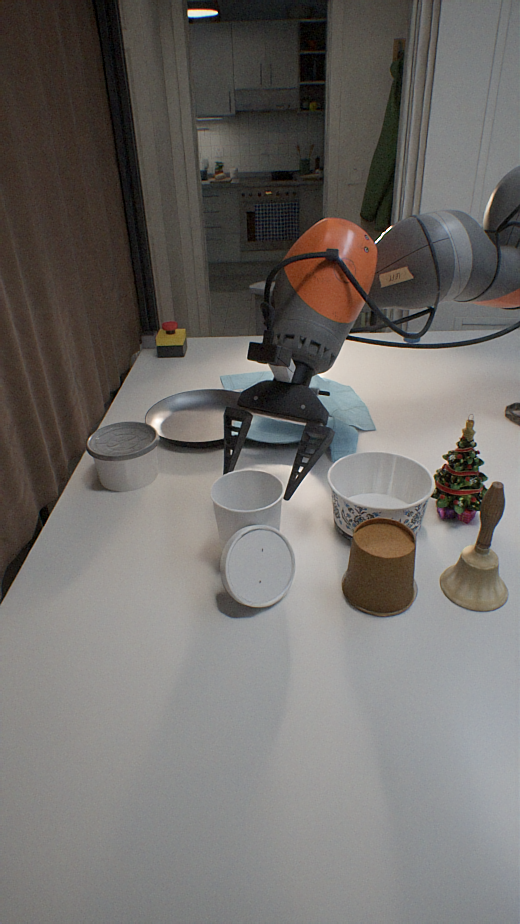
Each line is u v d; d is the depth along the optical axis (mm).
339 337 762
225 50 5144
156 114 3002
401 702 579
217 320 4674
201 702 586
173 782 516
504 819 480
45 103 922
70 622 686
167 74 3268
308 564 761
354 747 539
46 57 919
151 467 932
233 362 1404
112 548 803
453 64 1372
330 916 426
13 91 809
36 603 715
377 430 1079
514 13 1307
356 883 443
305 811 491
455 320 1683
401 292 848
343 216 3659
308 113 5679
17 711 583
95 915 431
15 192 806
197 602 708
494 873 446
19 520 795
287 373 739
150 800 503
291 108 5405
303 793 504
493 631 654
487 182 1490
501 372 1299
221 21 5308
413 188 1585
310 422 745
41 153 893
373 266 767
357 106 3346
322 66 5462
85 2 1128
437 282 819
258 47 5132
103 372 1197
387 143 3296
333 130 3398
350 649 638
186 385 1290
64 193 1002
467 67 1371
